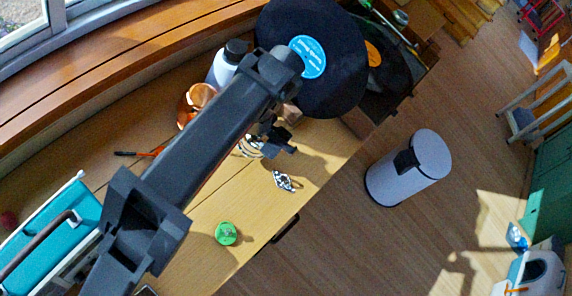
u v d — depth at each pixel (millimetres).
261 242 703
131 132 699
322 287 1541
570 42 3342
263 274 1471
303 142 858
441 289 1780
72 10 552
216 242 667
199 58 855
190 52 818
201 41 820
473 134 2574
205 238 662
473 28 3183
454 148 2380
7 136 445
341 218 1751
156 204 300
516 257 2163
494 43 3759
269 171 786
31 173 568
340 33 680
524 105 3339
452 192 2164
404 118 2293
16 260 336
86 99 558
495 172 2484
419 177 1584
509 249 2166
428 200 2042
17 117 465
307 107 831
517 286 1817
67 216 399
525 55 4208
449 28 3205
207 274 631
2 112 455
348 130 933
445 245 1936
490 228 2172
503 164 2589
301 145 851
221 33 860
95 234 444
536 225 2233
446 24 3203
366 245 1733
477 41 3509
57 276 408
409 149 1558
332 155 874
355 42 670
